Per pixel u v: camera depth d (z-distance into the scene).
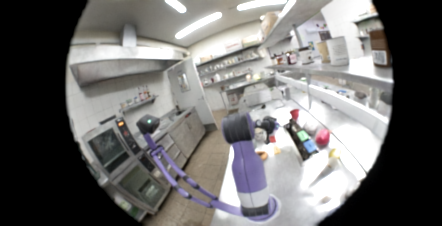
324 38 3.281
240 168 0.119
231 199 0.195
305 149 0.268
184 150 1.334
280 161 0.333
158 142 0.931
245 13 2.415
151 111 1.519
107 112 0.524
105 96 0.544
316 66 0.326
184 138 1.476
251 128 0.149
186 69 2.190
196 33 2.852
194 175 0.996
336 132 0.251
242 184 0.101
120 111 0.724
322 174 0.121
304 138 0.306
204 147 1.761
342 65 0.169
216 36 3.398
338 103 0.259
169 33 2.108
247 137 0.146
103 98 0.495
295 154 0.320
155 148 0.236
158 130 1.123
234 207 0.122
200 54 3.652
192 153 1.598
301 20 0.430
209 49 3.549
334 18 1.029
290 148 0.383
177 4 1.159
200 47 3.595
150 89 1.644
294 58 0.647
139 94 1.247
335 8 0.765
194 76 2.192
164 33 1.974
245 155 0.134
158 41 2.085
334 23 1.132
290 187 0.164
